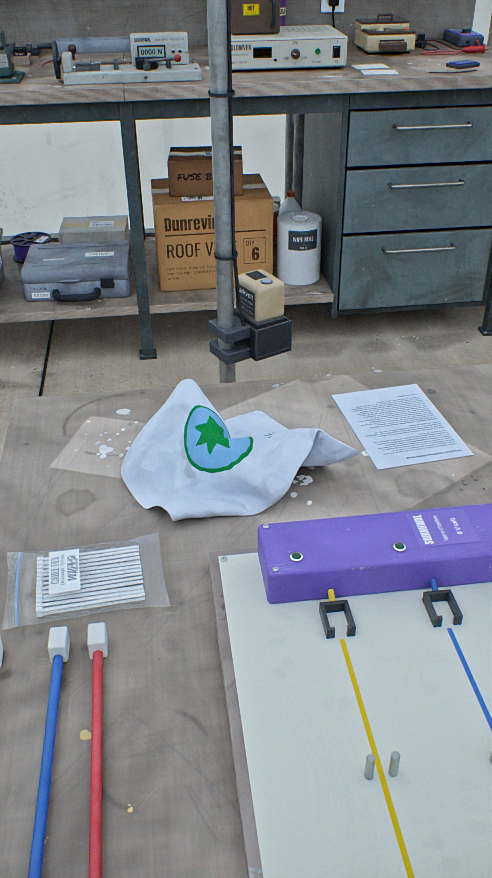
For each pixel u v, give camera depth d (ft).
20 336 9.765
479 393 3.637
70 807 2.003
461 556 2.475
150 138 11.253
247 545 2.802
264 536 2.555
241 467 2.903
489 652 2.323
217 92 3.676
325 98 7.931
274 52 7.982
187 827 1.957
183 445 3.076
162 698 2.272
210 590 2.623
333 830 1.886
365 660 2.303
